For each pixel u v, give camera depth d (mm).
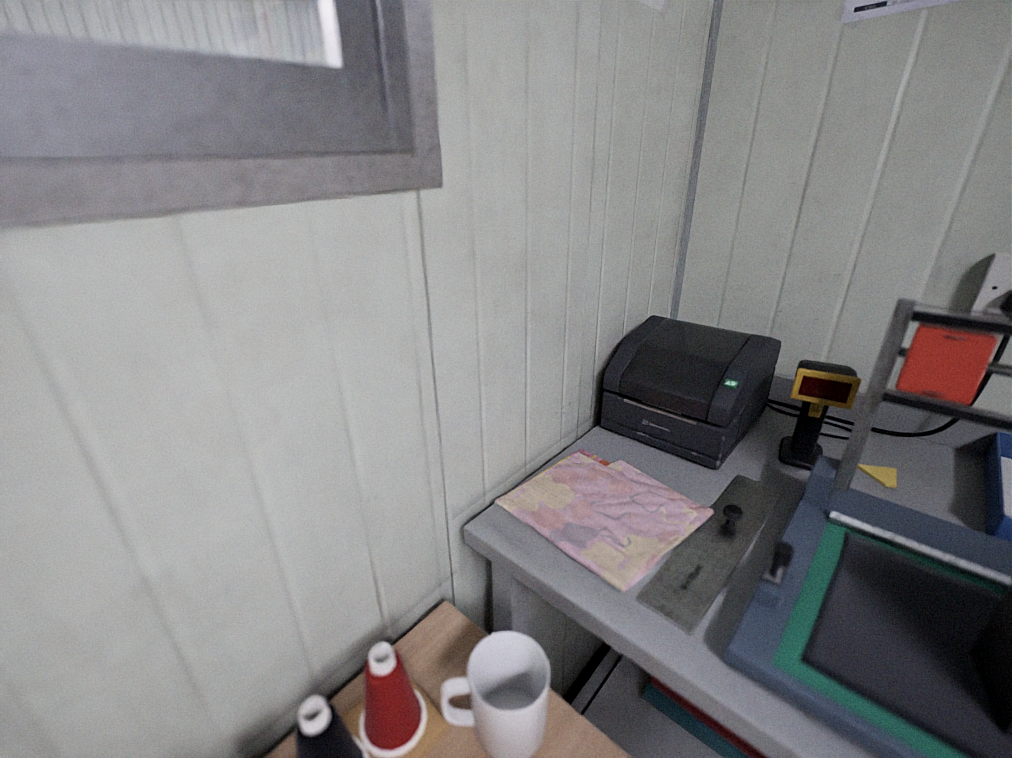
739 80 798
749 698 413
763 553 560
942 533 537
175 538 374
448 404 568
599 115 634
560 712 502
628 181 734
